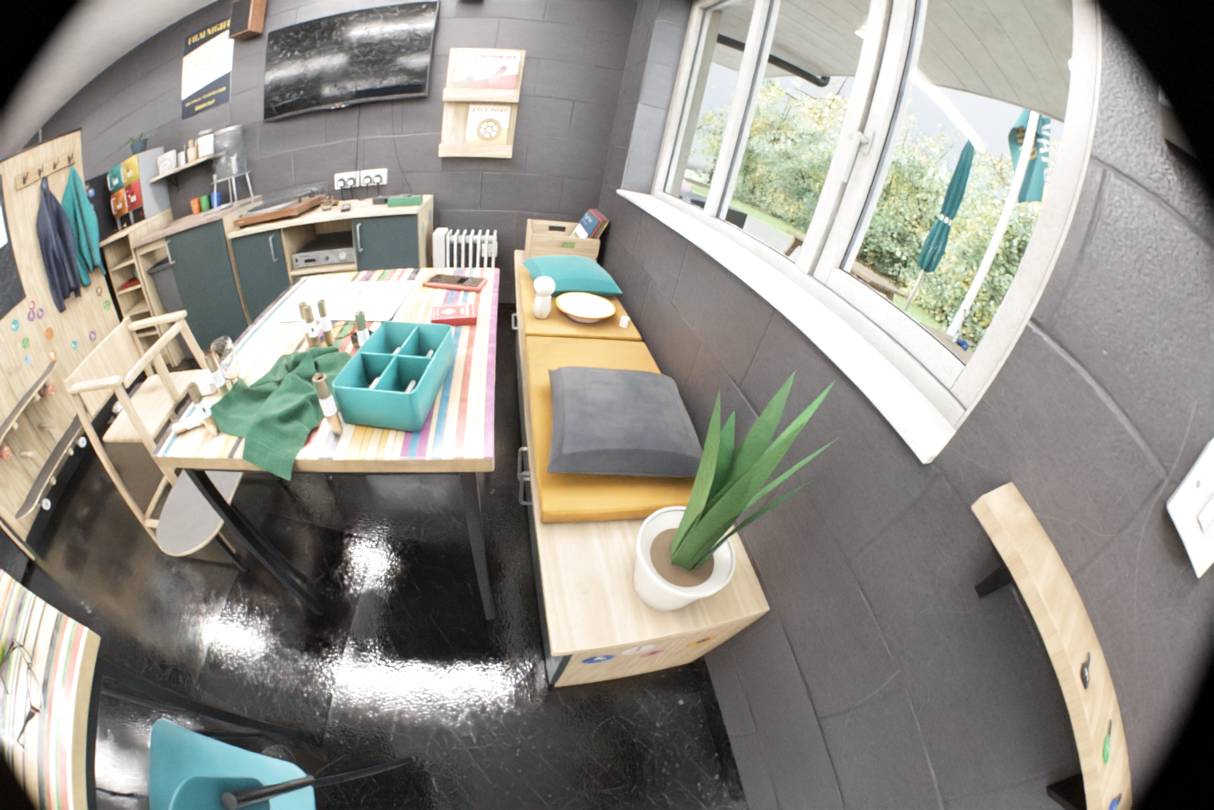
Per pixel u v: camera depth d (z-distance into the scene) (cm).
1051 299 17.3
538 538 73.0
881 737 33.9
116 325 103.8
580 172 177.7
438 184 167.2
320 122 121.8
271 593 85.7
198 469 42.1
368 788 55.2
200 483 43.9
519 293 155.6
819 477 57.6
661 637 61.2
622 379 88.2
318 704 67.6
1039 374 20.4
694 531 52.3
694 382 101.4
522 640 96.4
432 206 171.1
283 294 75.8
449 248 173.5
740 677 73.7
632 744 77.6
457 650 90.4
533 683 87.5
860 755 36.1
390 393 44.2
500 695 83.4
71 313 62.3
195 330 139.1
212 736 34.8
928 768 23.4
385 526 114.3
